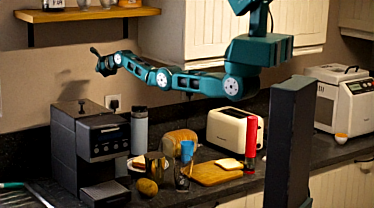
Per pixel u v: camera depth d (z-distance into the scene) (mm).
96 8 2609
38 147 2683
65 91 2713
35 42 2574
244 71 2008
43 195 2461
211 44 2668
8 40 2502
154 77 2329
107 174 2499
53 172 2603
